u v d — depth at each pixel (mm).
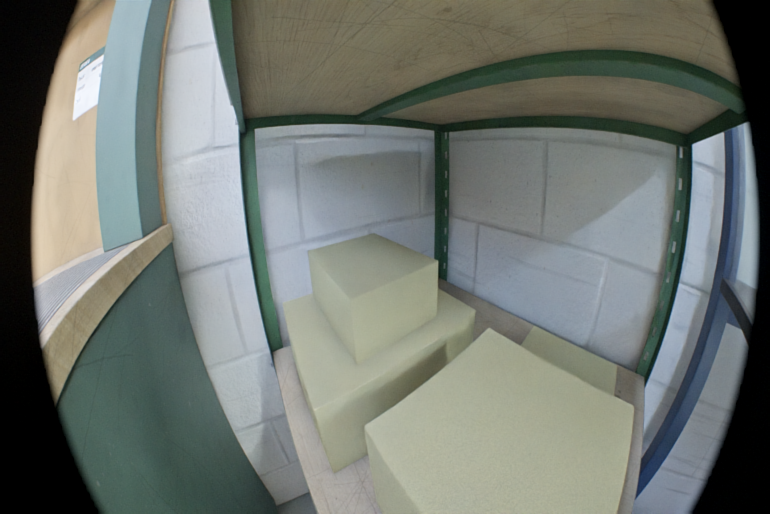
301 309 392
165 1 159
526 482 106
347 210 583
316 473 239
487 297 658
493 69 220
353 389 242
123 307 114
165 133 276
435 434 160
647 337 240
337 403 229
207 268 383
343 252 397
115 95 112
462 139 661
